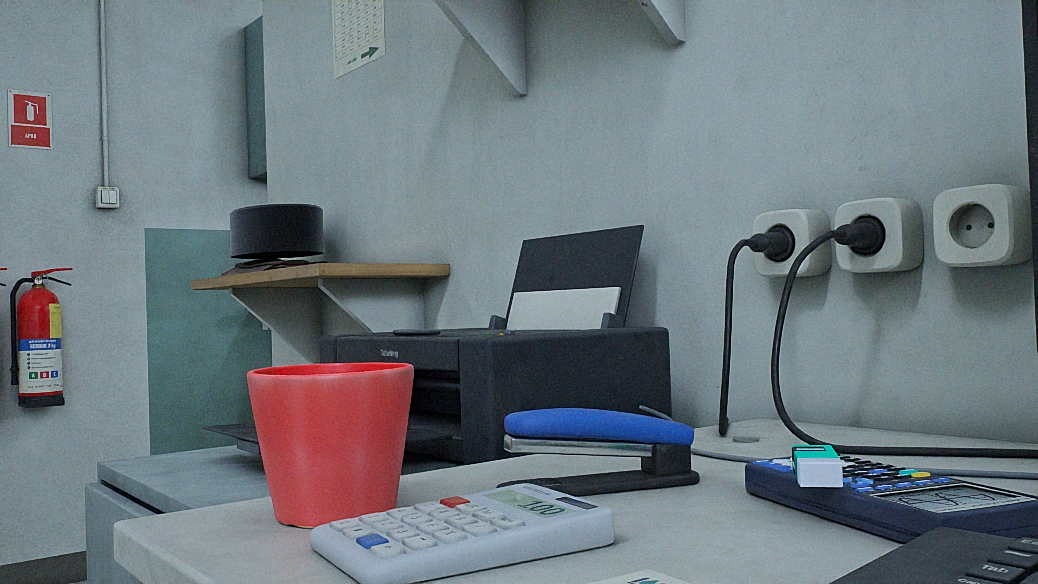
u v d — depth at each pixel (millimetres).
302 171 1980
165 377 3237
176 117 3294
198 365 3310
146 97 3232
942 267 854
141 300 3197
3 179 2948
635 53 1170
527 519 488
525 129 1354
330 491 551
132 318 3176
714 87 1068
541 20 1321
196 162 3332
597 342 963
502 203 1403
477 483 684
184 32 3322
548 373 920
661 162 1137
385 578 428
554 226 1304
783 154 993
